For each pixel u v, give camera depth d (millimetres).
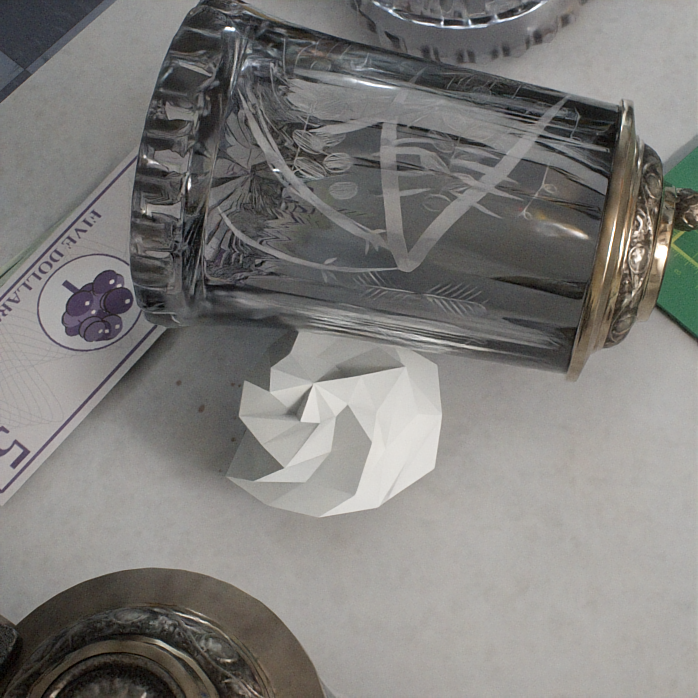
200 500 520
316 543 506
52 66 625
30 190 596
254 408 487
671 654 468
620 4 589
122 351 550
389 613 490
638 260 444
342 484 481
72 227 579
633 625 474
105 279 565
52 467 536
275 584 501
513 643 478
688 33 577
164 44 620
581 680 469
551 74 579
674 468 496
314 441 481
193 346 550
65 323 559
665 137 557
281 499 493
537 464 505
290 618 495
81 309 561
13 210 593
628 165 438
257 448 495
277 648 344
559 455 506
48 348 555
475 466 509
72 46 628
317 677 340
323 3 615
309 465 486
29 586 516
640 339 520
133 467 531
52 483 533
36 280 570
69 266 571
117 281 564
